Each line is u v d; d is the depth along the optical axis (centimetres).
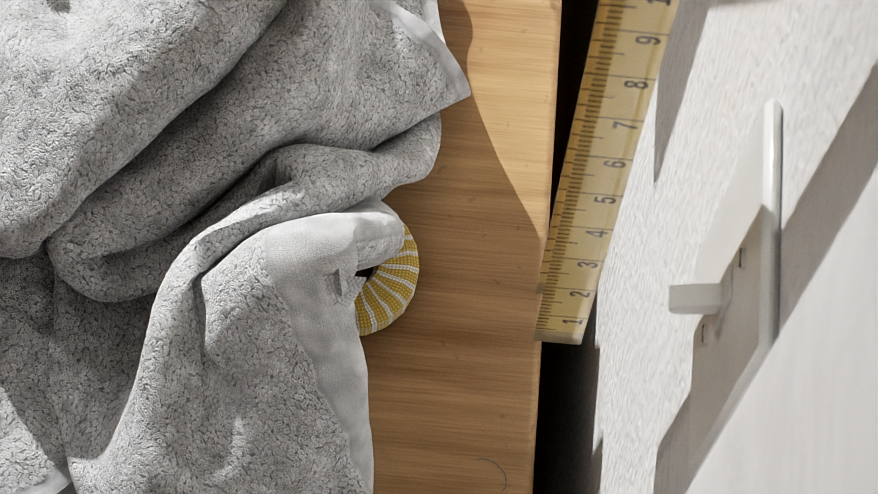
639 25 57.7
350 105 96.6
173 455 92.0
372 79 97.3
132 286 96.4
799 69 59.6
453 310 102.2
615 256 99.5
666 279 82.2
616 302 97.5
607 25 57.8
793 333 46.9
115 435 94.7
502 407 100.7
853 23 53.1
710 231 69.3
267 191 93.3
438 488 99.3
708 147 74.8
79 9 96.5
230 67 93.5
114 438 94.7
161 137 95.9
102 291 95.9
